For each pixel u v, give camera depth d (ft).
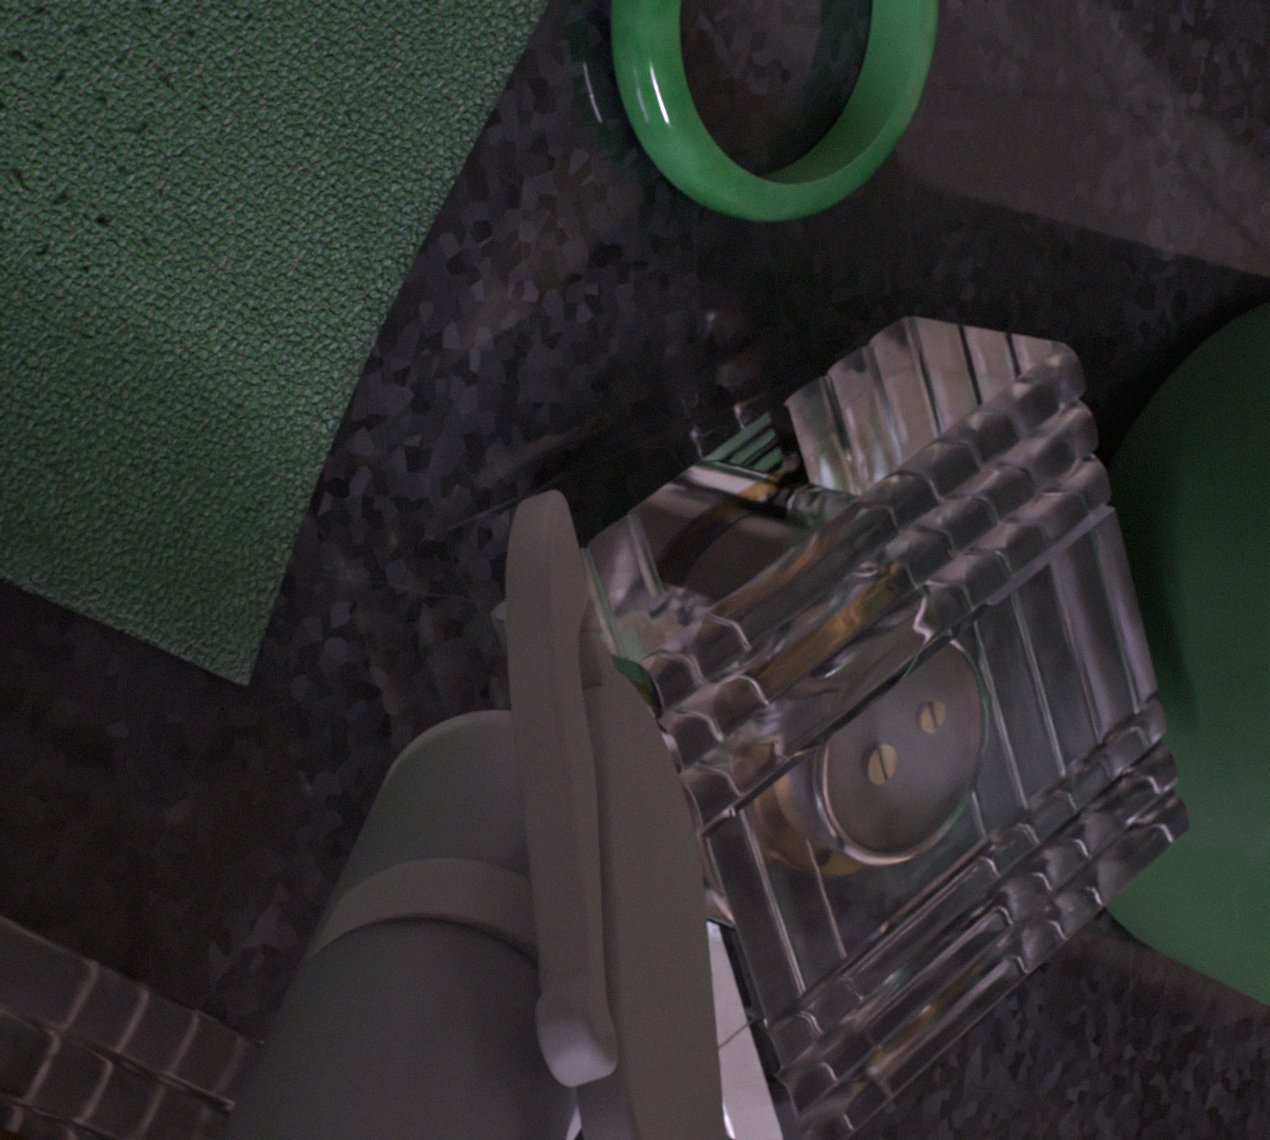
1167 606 1.910
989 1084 2.047
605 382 1.707
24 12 1.415
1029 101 1.892
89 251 1.458
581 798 0.557
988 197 1.884
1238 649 1.860
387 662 1.643
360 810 1.650
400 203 1.570
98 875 1.546
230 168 1.500
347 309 1.561
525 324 1.662
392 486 1.623
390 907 0.552
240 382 1.526
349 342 1.566
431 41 1.564
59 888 1.533
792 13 1.748
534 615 0.581
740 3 1.720
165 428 1.503
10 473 1.450
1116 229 1.968
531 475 1.684
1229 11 2.001
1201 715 1.883
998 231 1.895
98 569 1.492
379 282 1.571
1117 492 1.970
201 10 1.476
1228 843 1.888
